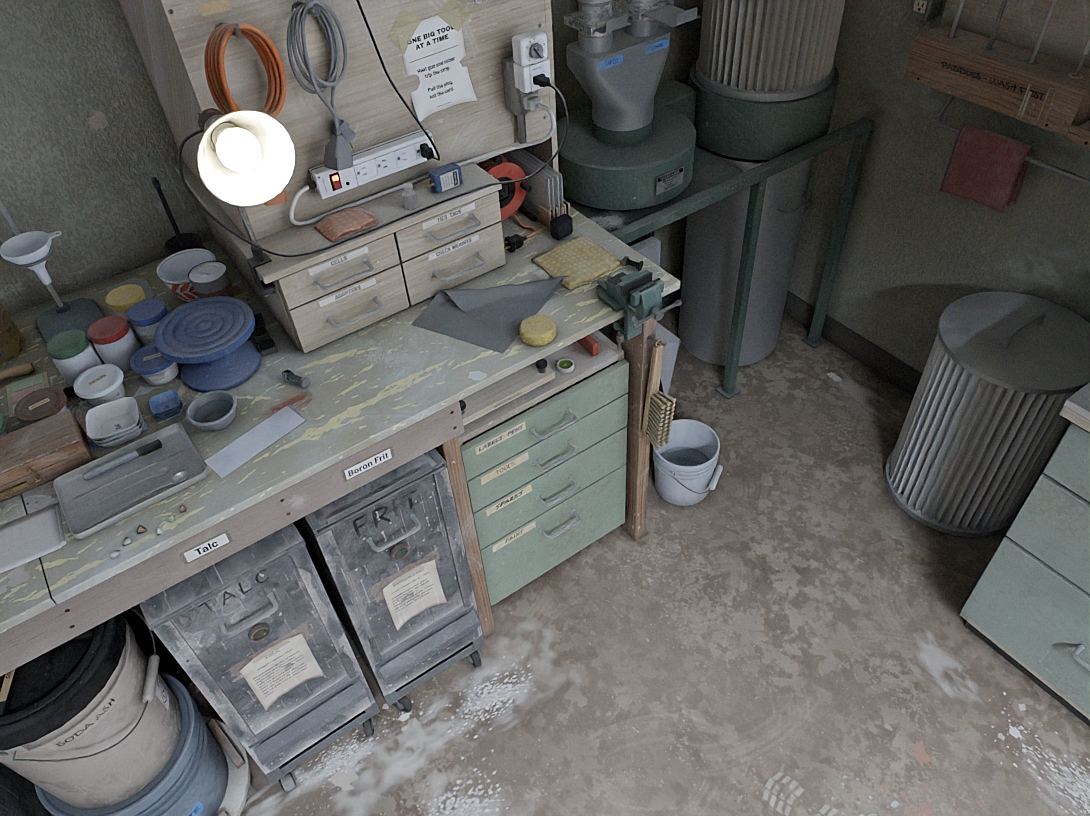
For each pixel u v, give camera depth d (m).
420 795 1.870
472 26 1.527
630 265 1.718
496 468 1.804
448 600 1.849
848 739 1.901
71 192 1.677
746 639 2.097
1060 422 1.991
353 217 1.534
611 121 2.008
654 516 2.394
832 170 2.547
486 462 1.771
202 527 1.309
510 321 1.618
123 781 1.523
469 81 1.584
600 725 1.960
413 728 1.982
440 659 1.960
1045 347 1.966
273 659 1.599
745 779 1.851
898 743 1.888
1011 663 2.006
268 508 1.375
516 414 1.874
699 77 2.255
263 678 1.615
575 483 1.989
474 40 1.546
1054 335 1.995
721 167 2.225
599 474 2.073
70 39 1.527
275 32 1.331
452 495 1.624
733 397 2.725
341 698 1.786
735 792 1.833
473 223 1.641
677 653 2.081
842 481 2.444
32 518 1.329
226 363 1.543
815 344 2.882
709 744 1.912
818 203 2.654
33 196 1.640
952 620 2.100
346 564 1.570
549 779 1.877
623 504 2.236
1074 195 1.973
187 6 1.236
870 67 2.277
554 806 1.835
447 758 1.926
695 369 2.835
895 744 1.887
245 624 1.444
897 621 2.107
